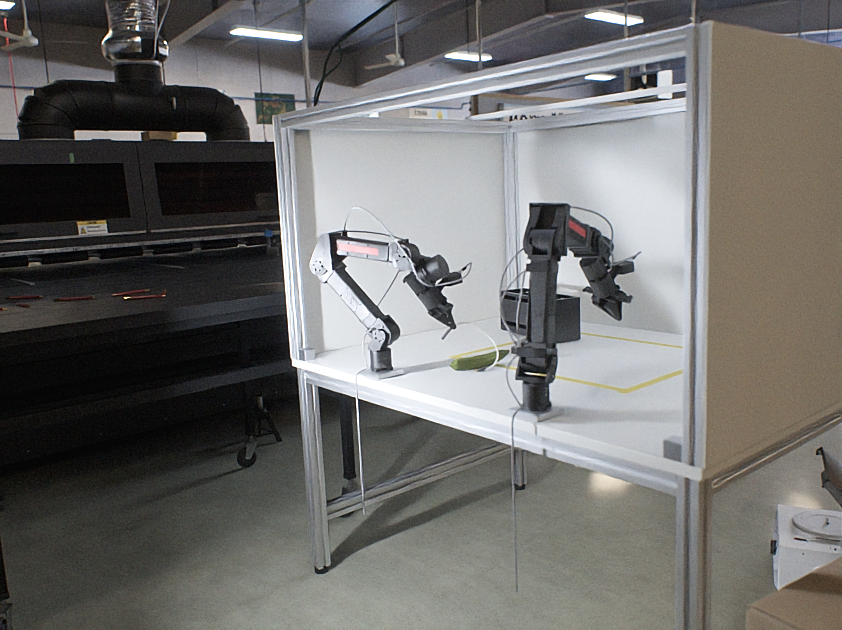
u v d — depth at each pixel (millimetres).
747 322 1363
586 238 1810
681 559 1389
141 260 4187
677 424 1565
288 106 14904
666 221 2456
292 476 3352
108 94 3869
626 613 2167
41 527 2939
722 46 1220
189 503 3105
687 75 1238
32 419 2119
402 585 2379
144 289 2665
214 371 4042
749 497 2909
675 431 1523
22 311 2314
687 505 1374
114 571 2558
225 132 4322
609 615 2161
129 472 3498
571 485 3106
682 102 2312
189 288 2720
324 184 2402
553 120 2711
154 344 3132
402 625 2159
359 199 2494
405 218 2628
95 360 2981
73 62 12253
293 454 3638
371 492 2573
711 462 1326
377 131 2516
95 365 3629
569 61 1424
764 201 1361
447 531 2740
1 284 3194
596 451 1494
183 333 3907
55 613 2310
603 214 2640
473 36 13236
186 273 3300
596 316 2725
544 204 1704
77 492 3282
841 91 1529
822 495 2897
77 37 12258
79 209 4234
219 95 4285
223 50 13922
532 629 2110
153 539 2788
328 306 2455
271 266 3445
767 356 1427
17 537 2859
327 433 3935
